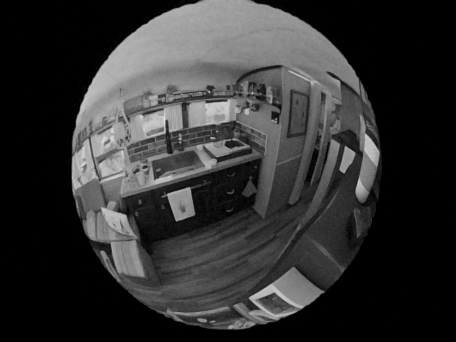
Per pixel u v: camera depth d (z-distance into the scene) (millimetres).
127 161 1255
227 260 1436
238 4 97
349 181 162
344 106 627
